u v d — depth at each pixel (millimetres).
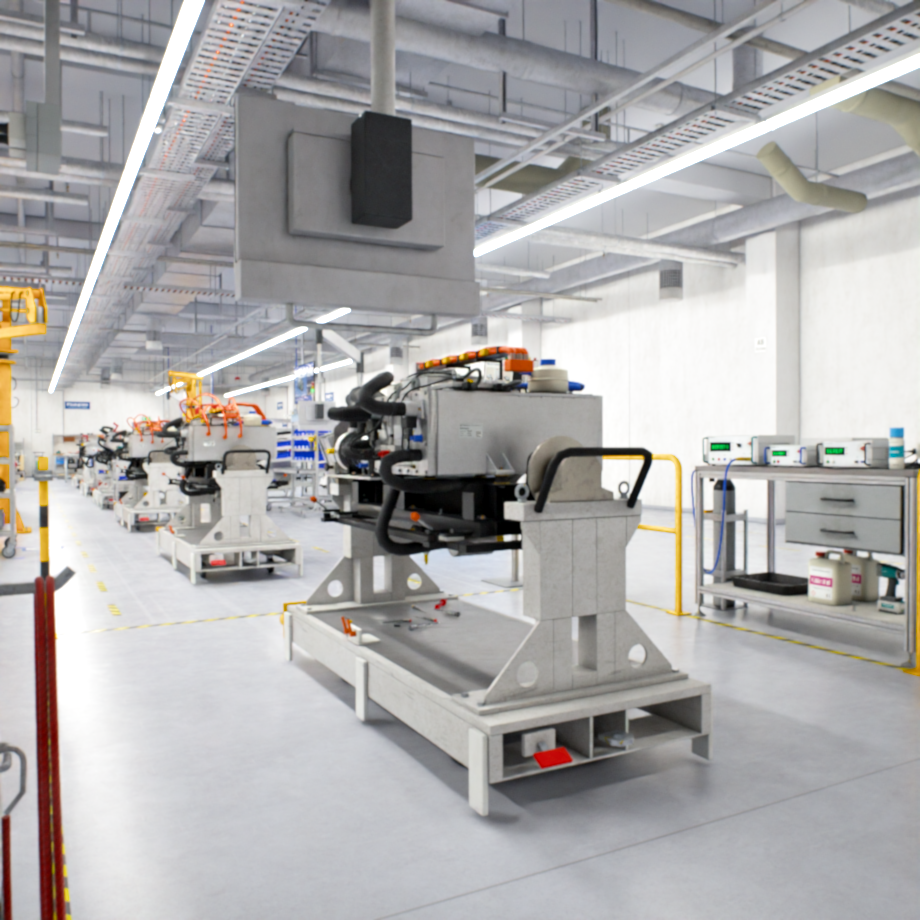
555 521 2449
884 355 9763
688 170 9971
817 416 10616
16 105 7250
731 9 6526
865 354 9987
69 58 5212
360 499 3621
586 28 6831
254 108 1604
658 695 2489
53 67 2324
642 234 13532
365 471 3351
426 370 3373
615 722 2474
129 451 10410
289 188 1625
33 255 14633
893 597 4075
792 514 4322
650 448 13489
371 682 2979
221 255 11777
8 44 5034
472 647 3084
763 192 10572
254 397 34892
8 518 10177
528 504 2400
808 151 9708
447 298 1782
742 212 10446
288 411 32053
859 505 3969
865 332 9982
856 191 8695
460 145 1816
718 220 10811
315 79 5717
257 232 1610
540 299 16286
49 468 31265
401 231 1704
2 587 778
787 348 10734
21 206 10271
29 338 25463
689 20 4928
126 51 5153
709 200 11661
